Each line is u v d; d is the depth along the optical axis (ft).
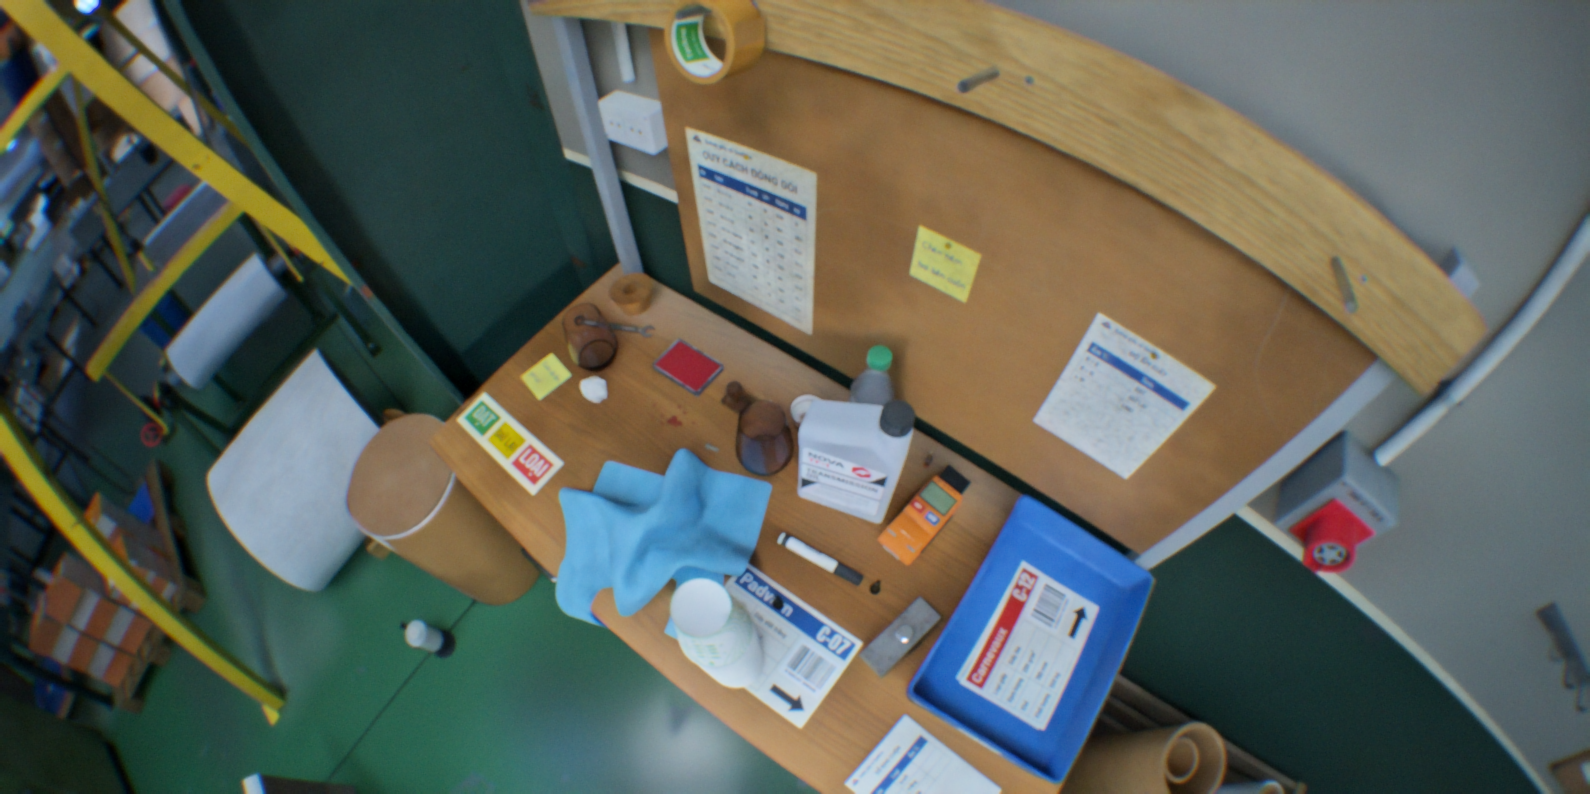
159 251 5.249
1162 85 0.993
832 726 2.318
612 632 5.443
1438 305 0.726
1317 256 0.966
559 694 5.101
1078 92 1.161
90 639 3.469
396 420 4.378
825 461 2.462
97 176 4.597
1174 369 1.610
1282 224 0.995
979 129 1.494
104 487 6.301
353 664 5.125
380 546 5.675
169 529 5.425
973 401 2.451
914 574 2.670
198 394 7.379
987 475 2.926
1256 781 3.417
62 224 11.087
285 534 4.394
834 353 2.878
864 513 2.757
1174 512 2.041
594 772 4.705
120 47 9.542
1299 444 1.390
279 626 5.278
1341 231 0.871
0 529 2.806
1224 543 2.152
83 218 7.710
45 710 2.656
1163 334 1.557
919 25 1.290
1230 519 2.038
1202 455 1.749
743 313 3.146
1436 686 1.386
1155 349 1.616
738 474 2.974
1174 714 3.330
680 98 2.148
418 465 4.141
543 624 5.476
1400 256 0.764
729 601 1.550
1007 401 2.303
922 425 3.169
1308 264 1.000
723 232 2.694
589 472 2.999
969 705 2.324
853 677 2.430
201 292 9.113
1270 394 1.380
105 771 3.045
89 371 2.960
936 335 2.303
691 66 1.685
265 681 4.586
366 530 3.841
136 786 3.531
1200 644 2.782
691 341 3.439
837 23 1.430
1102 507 2.350
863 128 1.756
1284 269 1.065
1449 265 0.692
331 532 4.846
